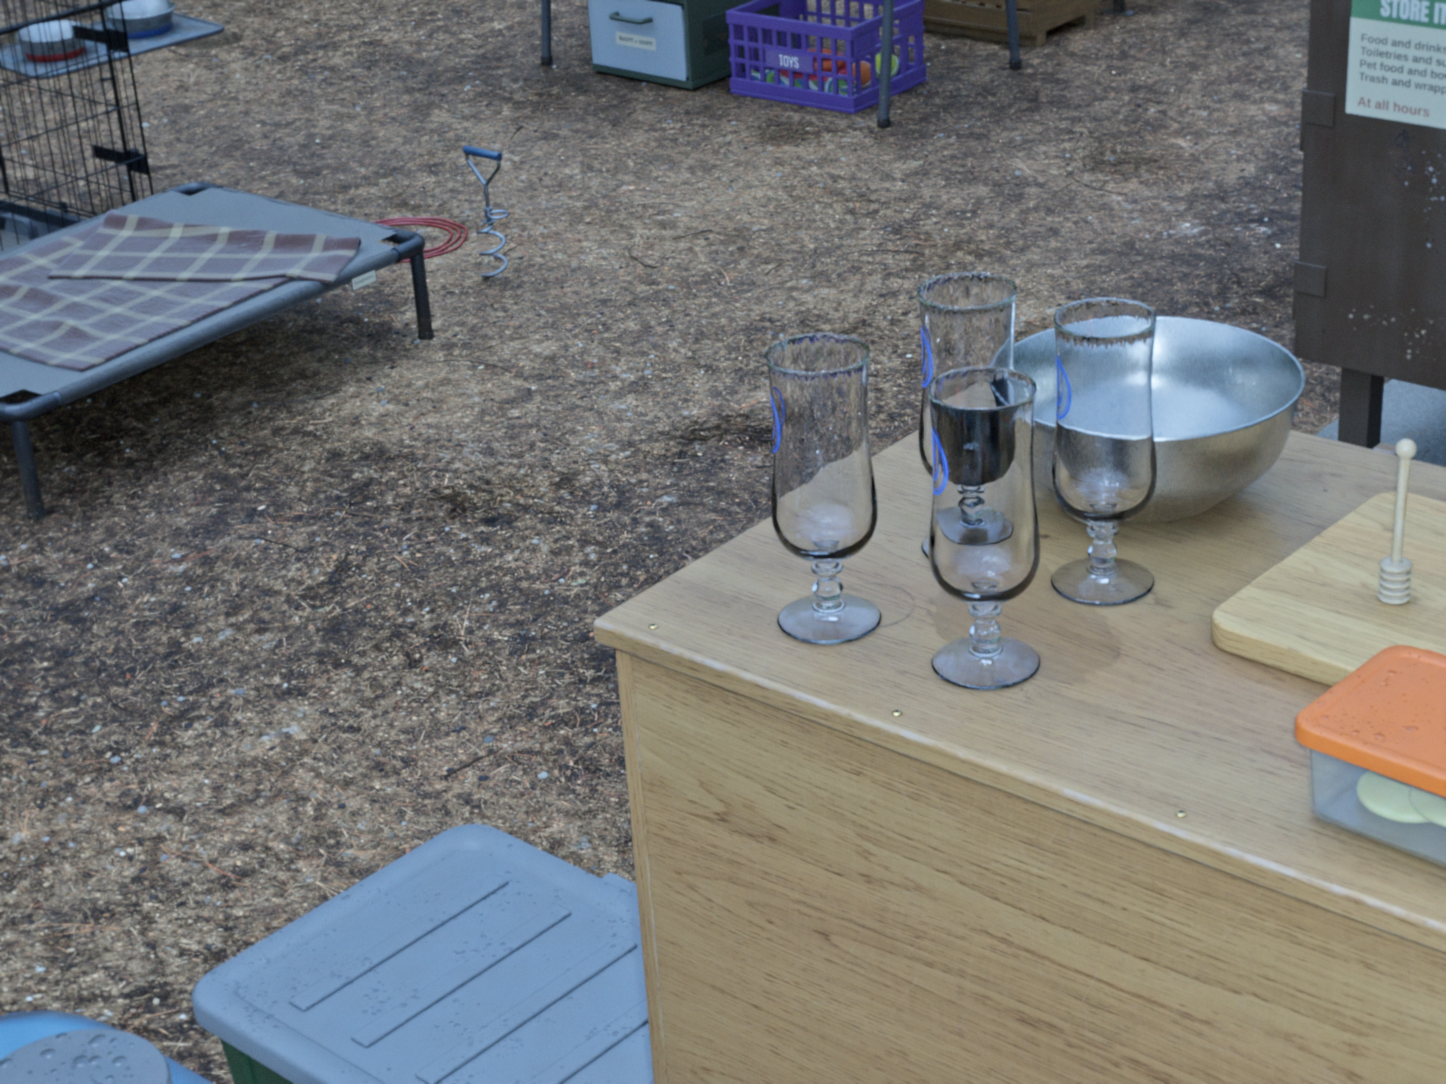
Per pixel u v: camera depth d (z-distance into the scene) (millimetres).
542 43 6315
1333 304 3731
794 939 1692
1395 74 3526
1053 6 6237
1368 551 1675
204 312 4342
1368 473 1822
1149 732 1521
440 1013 2364
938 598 1689
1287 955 1417
